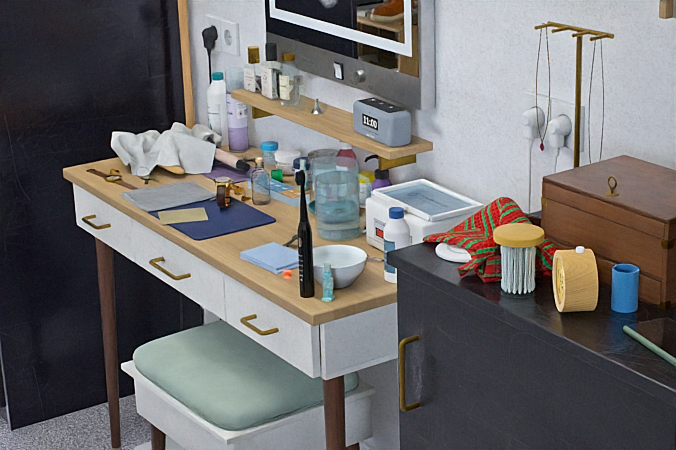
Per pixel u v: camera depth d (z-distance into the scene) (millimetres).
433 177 2885
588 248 2119
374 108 2851
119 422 3570
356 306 2520
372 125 2857
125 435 3660
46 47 3473
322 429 2897
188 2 3632
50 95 3513
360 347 2567
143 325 3842
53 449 3600
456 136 2790
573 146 2488
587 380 1935
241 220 2936
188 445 2943
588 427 1954
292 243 2811
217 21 3499
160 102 3690
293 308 2524
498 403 2122
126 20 3574
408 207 2657
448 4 2721
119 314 3790
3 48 3412
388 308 2579
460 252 2232
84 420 3746
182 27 3596
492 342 2102
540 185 2604
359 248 2773
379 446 3296
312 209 2973
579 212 2118
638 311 2015
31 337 3662
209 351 3007
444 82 2785
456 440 2239
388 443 3258
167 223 2931
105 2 3529
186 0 3580
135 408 3804
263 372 2896
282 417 2823
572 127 2480
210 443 2854
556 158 2506
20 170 3521
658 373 1824
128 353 3839
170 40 3658
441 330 2209
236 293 2730
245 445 2789
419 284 2233
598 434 1939
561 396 1991
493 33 2625
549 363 1998
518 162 2644
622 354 1882
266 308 2638
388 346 2603
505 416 2114
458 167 2806
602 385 1911
